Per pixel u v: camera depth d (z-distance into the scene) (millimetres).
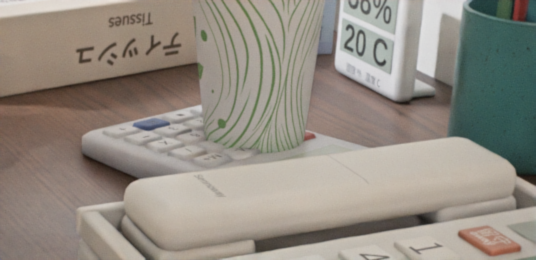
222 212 509
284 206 521
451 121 747
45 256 582
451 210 560
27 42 796
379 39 845
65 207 637
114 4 834
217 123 682
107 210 541
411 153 575
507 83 711
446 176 556
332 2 932
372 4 848
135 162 676
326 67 912
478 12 715
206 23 666
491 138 723
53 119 763
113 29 839
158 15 861
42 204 639
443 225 530
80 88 825
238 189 525
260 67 663
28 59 800
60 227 614
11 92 798
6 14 785
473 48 720
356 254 493
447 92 874
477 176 562
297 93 677
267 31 656
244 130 676
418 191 548
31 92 810
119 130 704
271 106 672
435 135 785
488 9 761
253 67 663
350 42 876
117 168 687
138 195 521
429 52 916
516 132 717
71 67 824
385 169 555
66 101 797
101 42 835
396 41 829
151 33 862
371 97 850
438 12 902
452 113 746
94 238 522
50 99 799
